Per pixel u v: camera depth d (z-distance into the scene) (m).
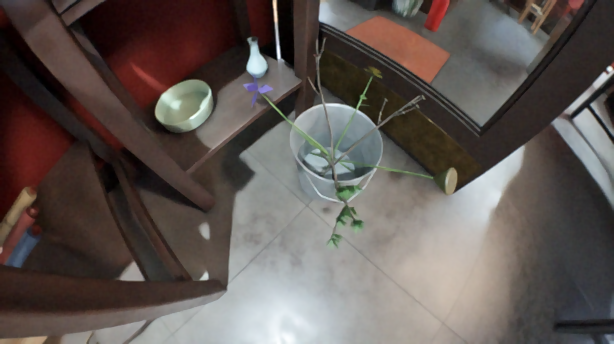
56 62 0.144
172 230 0.640
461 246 0.591
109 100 0.235
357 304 0.539
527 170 0.707
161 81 0.625
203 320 0.520
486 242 0.587
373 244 0.615
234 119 0.552
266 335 0.506
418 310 0.516
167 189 0.704
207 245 0.621
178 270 0.432
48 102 0.308
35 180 0.402
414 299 0.532
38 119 0.342
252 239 0.630
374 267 0.584
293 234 0.636
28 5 0.079
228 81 0.621
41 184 0.390
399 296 0.541
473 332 0.456
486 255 0.567
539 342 0.369
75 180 0.393
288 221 0.653
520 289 0.489
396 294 0.544
